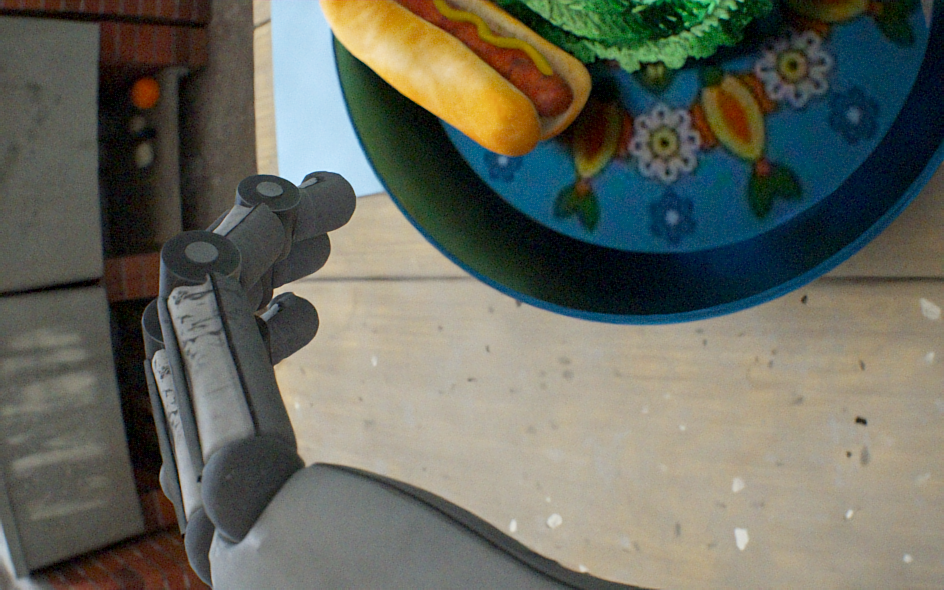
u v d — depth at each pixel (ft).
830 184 0.860
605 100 1.046
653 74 0.993
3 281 4.966
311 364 1.592
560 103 0.957
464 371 1.308
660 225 1.020
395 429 1.444
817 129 0.859
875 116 0.807
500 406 1.266
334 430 1.571
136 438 7.923
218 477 0.253
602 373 1.128
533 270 1.063
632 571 1.130
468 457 1.328
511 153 1.012
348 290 1.481
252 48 6.156
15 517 4.949
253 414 0.272
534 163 1.136
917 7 0.741
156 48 6.173
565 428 1.184
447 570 0.228
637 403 1.094
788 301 0.925
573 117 1.017
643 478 1.098
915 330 0.811
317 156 1.473
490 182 1.192
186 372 0.304
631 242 1.052
